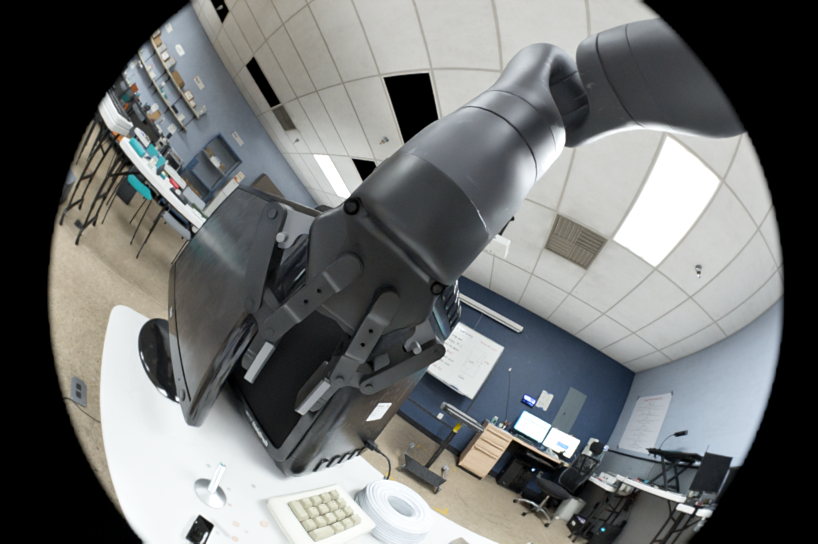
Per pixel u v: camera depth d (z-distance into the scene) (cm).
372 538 23.7
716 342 86.6
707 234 63.4
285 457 26.0
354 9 78.9
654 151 69.7
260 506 17.2
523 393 321.9
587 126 9.9
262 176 403.6
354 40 116.2
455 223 9.2
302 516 18.0
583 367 310.4
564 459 252.2
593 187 134.6
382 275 11.6
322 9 77.9
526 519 148.6
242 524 11.7
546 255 242.8
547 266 256.9
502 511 157.7
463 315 403.0
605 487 125.8
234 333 18.3
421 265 11.3
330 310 11.4
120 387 9.3
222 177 324.8
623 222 134.4
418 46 108.3
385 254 11.4
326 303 11.2
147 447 8.3
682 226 84.5
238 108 270.7
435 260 9.5
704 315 97.5
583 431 263.5
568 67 8.3
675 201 78.8
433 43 101.2
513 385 331.7
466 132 8.7
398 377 13.5
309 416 28.5
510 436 249.4
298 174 485.5
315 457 28.6
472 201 9.1
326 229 10.2
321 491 25.7
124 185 74.1
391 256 11.5
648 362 225.3
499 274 349.0
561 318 326.8
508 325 367.5
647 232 119.7
